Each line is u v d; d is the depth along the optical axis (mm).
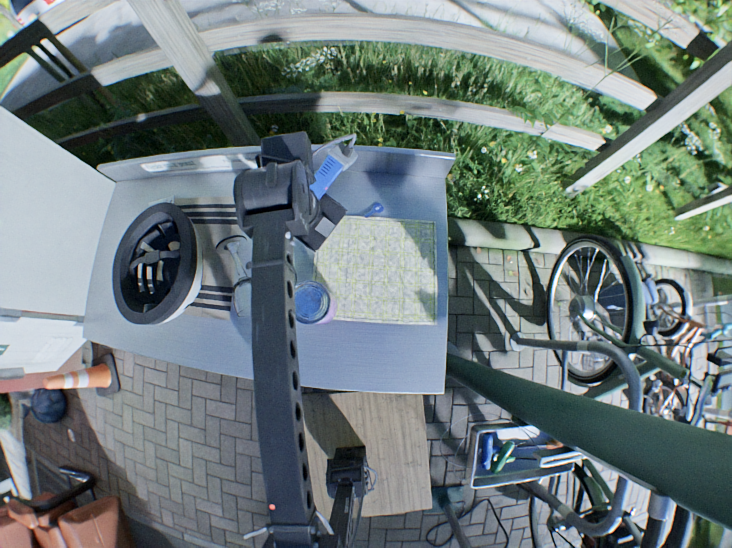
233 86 1368
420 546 1087
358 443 644
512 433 530
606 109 1624
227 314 538
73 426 1180
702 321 1331
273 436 180
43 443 1118
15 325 367
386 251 564
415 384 509
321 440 645
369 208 589
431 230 574
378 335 531
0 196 300
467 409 1274
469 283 1421
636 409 533
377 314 536
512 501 1138
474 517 1124
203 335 528
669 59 1970
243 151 530
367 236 571
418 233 573
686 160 1526
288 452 176
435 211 588
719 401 1160
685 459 140
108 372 1256
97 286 549
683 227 1314
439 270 559
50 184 434
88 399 1236
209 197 598
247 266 220
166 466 1171
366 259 560
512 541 1067
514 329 1365
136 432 1209
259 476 1187
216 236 575
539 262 1443
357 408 665
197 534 1069
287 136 305
